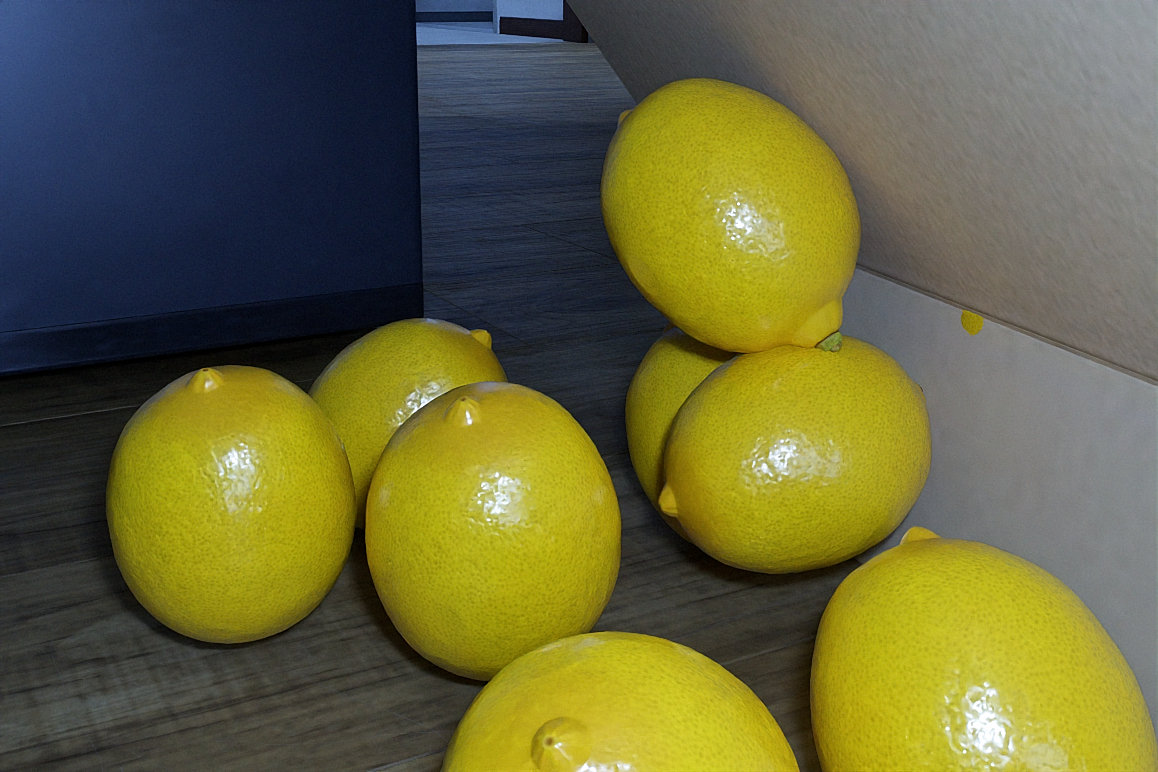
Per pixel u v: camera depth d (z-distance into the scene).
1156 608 0.285
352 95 0.577
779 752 0.215
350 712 0.323
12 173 0.514
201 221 0.558
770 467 0.319
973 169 0.278
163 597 0.312
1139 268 0.249
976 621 0.232
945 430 0.356
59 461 0.489
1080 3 0.204
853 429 0.322
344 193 0.588
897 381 0.336
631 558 0.411
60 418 0.537
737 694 0.216
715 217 0.315
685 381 0.393
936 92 0.266
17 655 0.349
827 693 0.247
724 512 0.324
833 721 0.244
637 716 0.199
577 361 0.623
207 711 0.323
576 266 0.829
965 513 0.351
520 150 1.391
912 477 0.332
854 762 0.237
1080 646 0.232
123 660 0.347
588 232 0.941
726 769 0.199
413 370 0.391
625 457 0.498
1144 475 0.285
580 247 0.888
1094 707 0.225
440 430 0.292
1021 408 0.324
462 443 0.288
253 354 0.630
